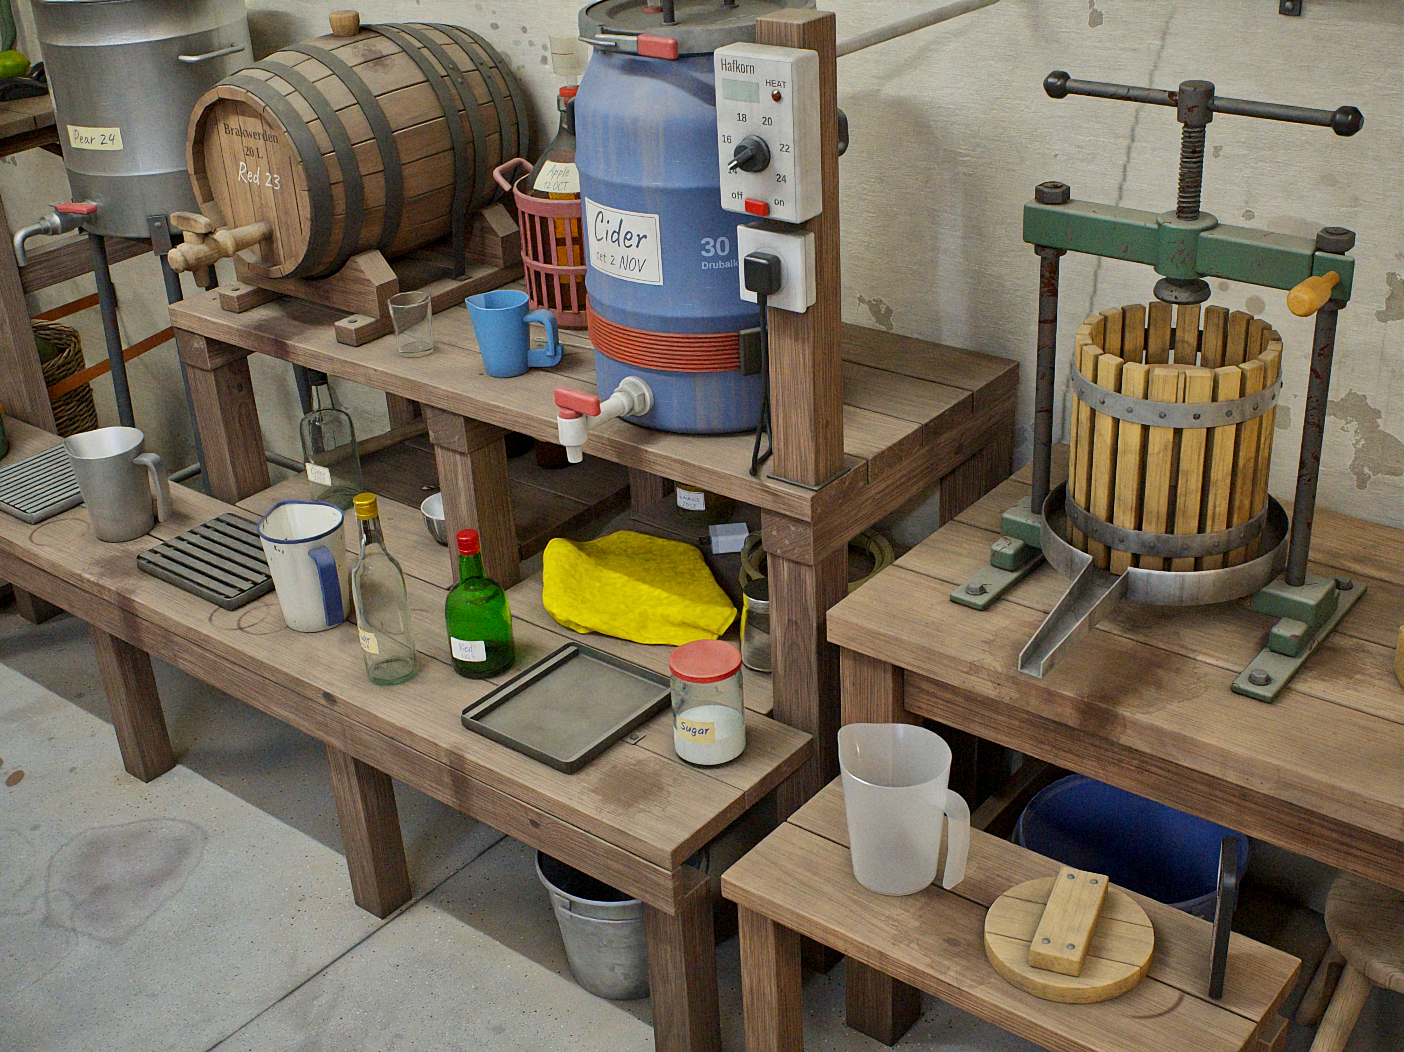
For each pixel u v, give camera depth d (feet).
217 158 7.987
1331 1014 6.149
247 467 8.959
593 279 6.810
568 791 6.534
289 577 7.539
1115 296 7.049
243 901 8.090
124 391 9.823
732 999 7.346
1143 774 5.729
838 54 5.886
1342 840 5.328
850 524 6.605
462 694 7.180
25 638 10.421
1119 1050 5.193
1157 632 5.961
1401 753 5.253
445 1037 7.225
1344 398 6.590
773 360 6.223
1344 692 5.568
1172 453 5.568
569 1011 7.330
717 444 6.752
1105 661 5.814
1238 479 5.616
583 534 9.825
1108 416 5.612
